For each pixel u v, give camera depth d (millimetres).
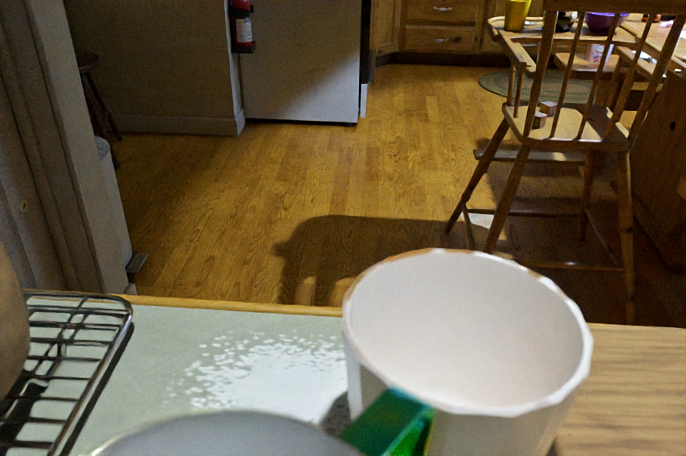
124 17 2594
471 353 256
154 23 2598
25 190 1298
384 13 3648
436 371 266
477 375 259
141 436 130
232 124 2825
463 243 2064
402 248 2030
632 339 293
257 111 2970
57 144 1281
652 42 1519
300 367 298
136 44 2657
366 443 136
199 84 2739
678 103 1969
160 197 2315
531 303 228
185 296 1780
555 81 3698
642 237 2120
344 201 2313
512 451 181
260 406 276
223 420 135
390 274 234
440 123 3057
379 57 3906
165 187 2388
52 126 1258
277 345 312
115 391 283
